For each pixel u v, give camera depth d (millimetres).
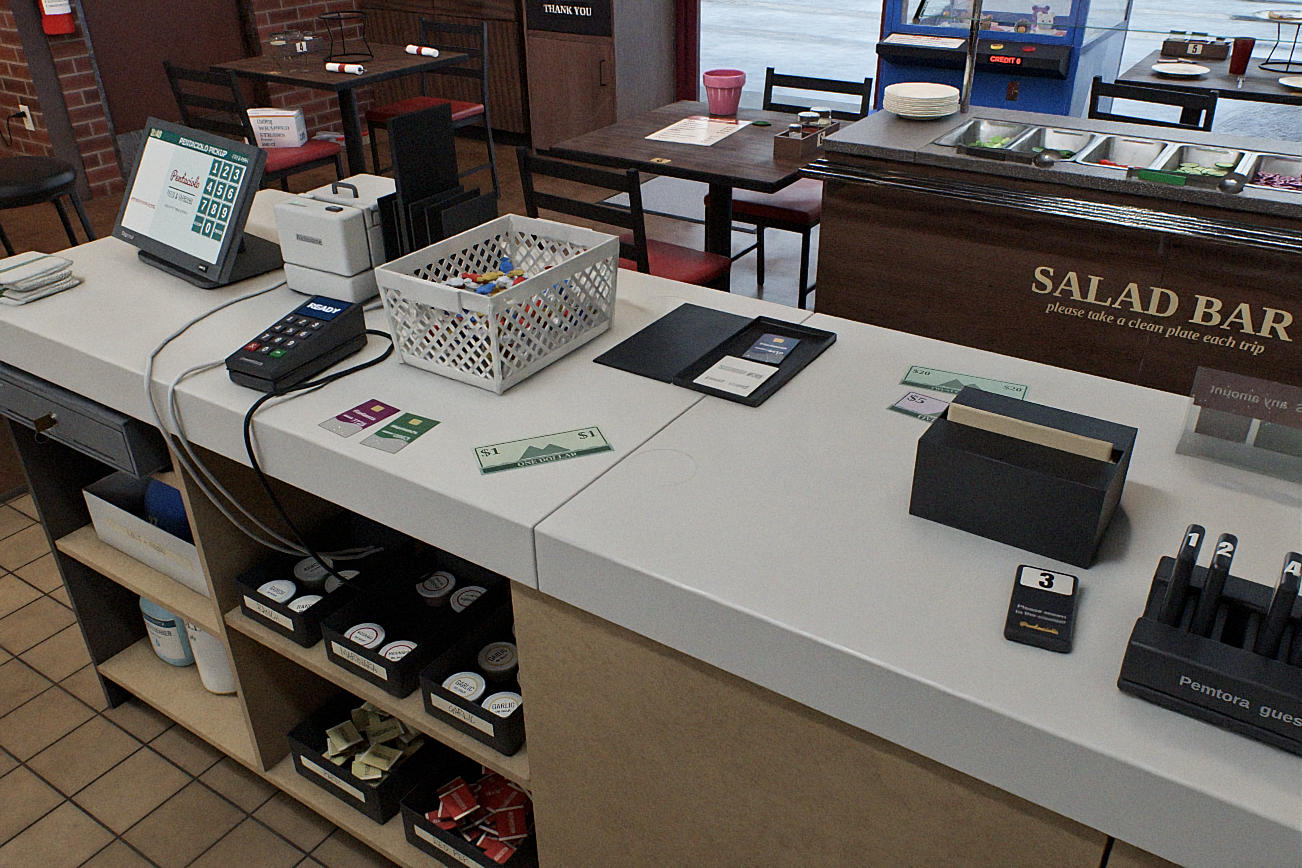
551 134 5793
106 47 5188
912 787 944
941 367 1391
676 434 1240
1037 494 997
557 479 1155
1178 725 825
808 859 1069
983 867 937
